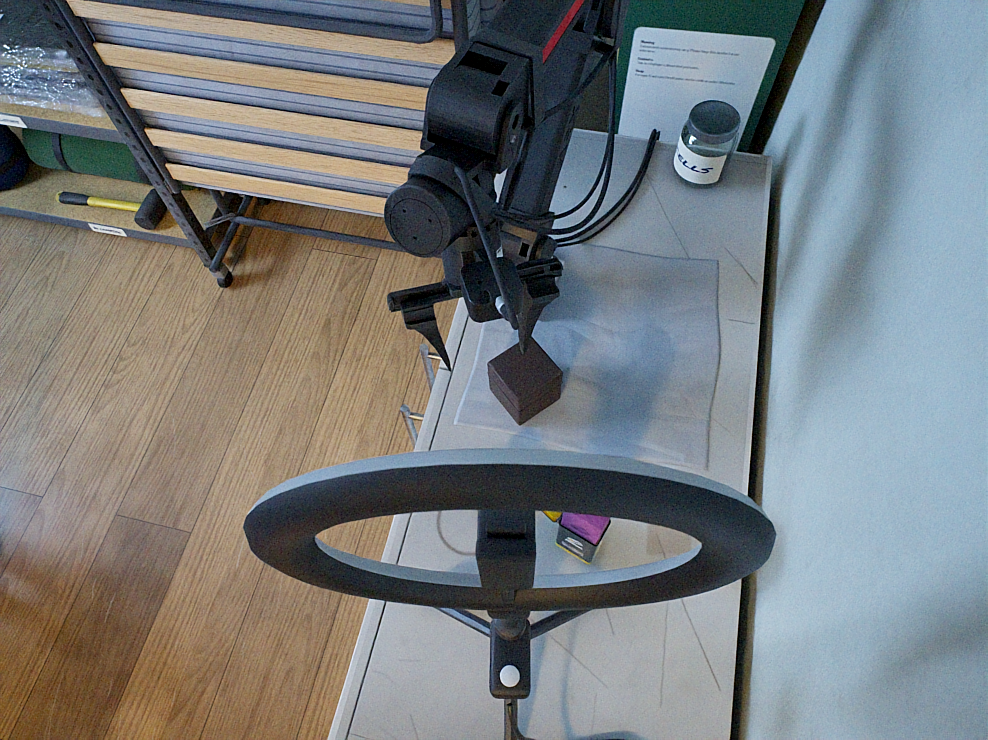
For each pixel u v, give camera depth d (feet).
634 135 4.126
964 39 1.745
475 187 1.945
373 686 2.479
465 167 1.941
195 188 6.423
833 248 2.464
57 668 5.029
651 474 0.895
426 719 2.425
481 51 1.961
